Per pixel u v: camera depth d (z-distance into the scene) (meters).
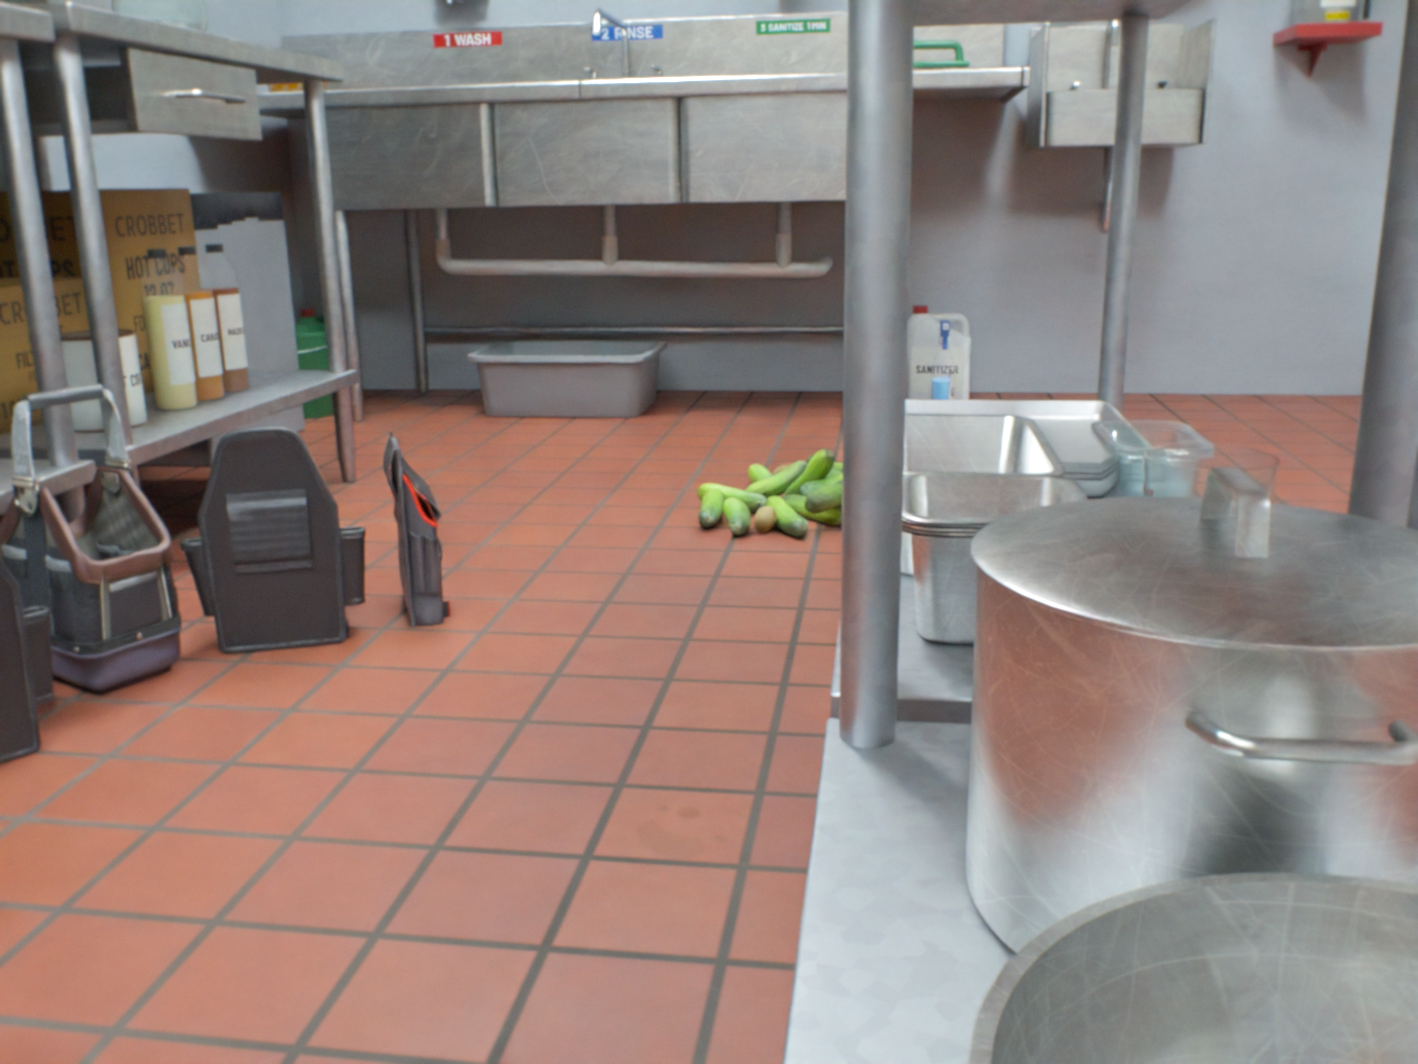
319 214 2.634
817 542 2.260
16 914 1.119
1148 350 3.766
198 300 2.327
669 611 1.904
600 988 1.003
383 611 1.928
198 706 1.577
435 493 2.686
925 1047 0.553
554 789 1.342
